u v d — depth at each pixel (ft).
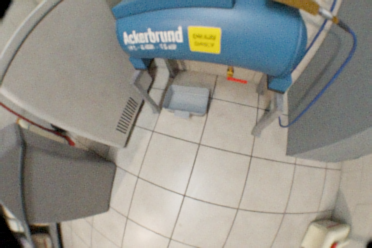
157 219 1.934
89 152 2.389
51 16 0.486
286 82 1.144
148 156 2.413
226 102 2.613
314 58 1.388
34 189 0.579
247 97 2.593
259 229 1.618
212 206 1.936
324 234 0.798
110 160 2.475
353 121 0.614
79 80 1.217
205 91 2.610
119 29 0.991
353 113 0.622
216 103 2.634
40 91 0.708
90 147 2.663
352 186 1.014
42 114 0.783
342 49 0.699
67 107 1.122
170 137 2.500
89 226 1.866
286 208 1.670
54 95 0.907
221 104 2.611
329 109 1.052
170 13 0.821
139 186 2.211
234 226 1.731
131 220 1.951
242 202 1.886
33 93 0.620
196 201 2.005
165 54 1.190
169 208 2.003
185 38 0.939
